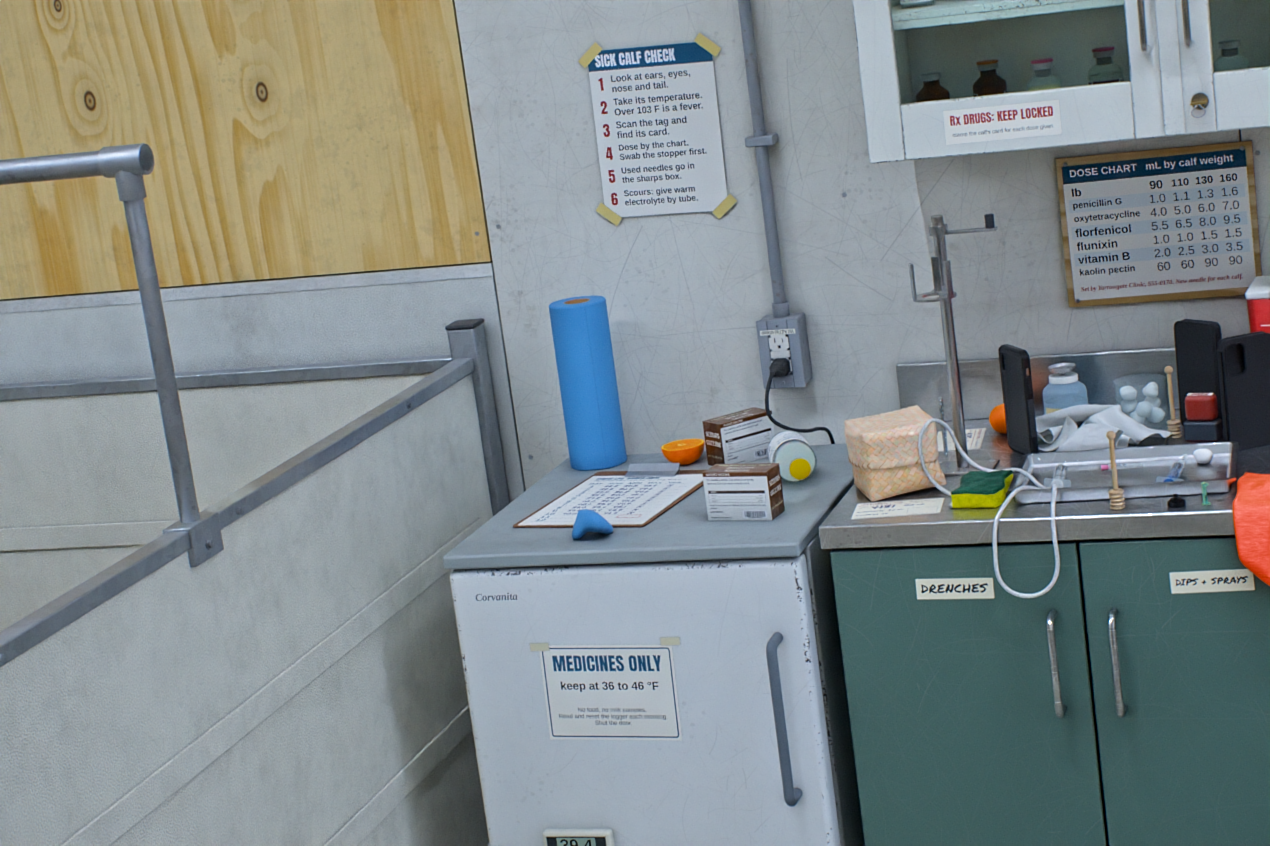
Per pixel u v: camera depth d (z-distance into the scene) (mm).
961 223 3945
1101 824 3479
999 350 3745
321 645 3596
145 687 3134
